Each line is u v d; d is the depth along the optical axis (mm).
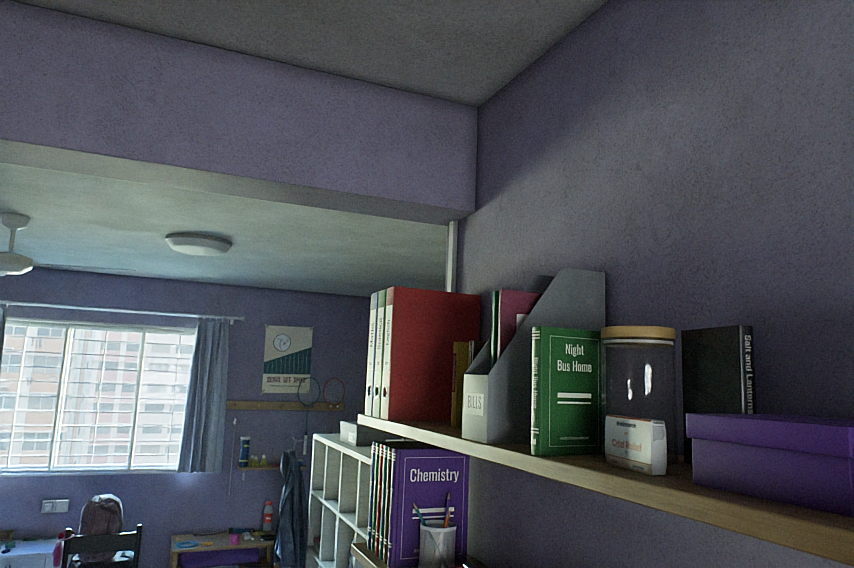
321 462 4184
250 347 5461
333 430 5656
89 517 3408
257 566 4968
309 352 5660
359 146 1549
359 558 1488
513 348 1024
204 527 5131
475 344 1254
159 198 2755
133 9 1301
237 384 5378
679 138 998
